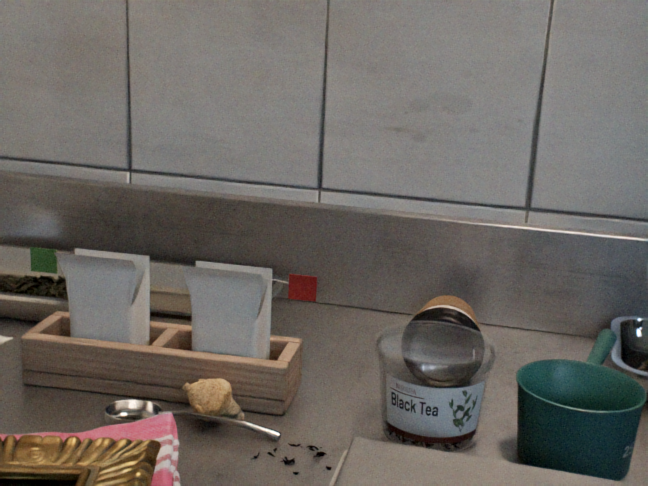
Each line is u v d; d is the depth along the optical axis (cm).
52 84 98.7
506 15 86.8
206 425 69.8
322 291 95.5
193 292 72.5
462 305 80.6
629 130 86.9
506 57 87.7
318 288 95.5
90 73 97.4
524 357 85.0
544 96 87.8
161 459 59.7
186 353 72.2
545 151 89.0
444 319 75.5
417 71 89.8
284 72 92.8
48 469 55.8
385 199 93.7
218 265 74.4
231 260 96.9
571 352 86.8
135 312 74.7
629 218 89.1
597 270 88.7
